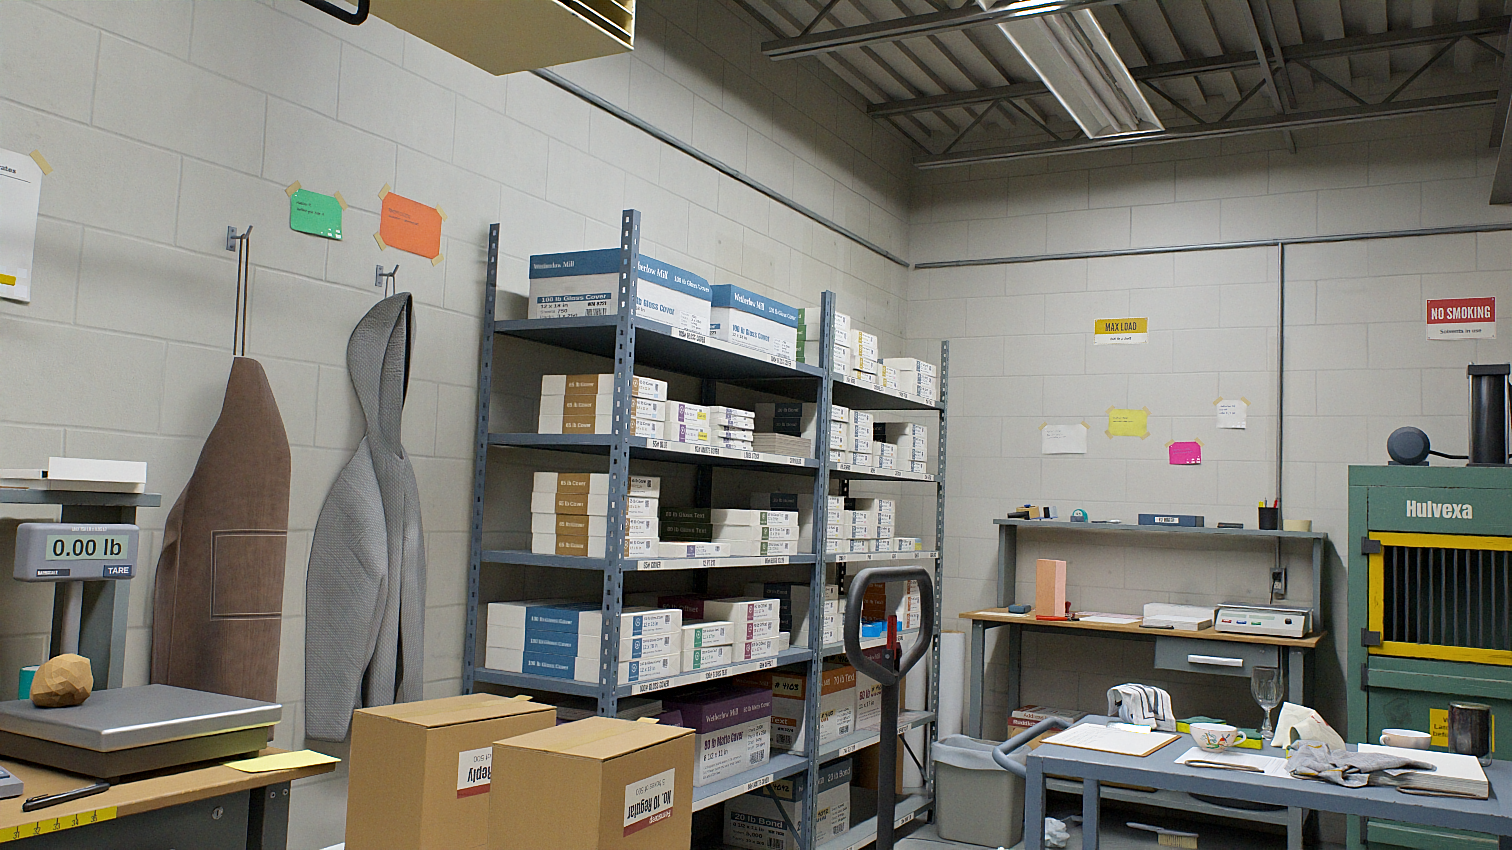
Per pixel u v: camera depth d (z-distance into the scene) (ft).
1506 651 13.949
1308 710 8.630
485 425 11.024
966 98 18.213
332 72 9.670
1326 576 17.023
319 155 9.555
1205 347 18.088
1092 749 8.241
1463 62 16.351
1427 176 16.837
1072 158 19.334
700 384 14.621
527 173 11.785
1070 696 18.616
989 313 19.790
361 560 9.497
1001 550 18.611
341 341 9.749
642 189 13.531
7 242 7.434
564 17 8.142
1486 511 14.136
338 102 9.724
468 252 11.053
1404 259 16.888
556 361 12.180
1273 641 15.130
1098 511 18.651
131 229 8.159
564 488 10.768
